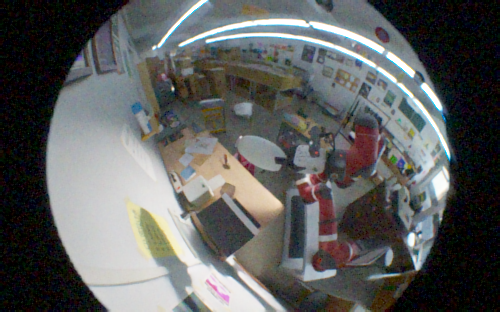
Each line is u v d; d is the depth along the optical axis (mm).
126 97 420
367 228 903
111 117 214
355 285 707
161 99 3110
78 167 56
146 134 559
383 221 680
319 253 452
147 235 185
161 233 255
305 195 710
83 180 64
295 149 411
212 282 271
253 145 430
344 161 279
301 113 1609
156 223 265
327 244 436
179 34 2357
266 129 2659
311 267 620
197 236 580
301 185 762
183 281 167
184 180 861
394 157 1240
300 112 1613
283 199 1698
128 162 277
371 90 1993
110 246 67
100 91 131
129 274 60
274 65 3787
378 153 406
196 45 4771
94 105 110
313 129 338
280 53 3628
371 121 203
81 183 57
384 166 2309
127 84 468
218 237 489
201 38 4555
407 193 512
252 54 4579
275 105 2985
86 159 81
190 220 697
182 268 200
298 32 2276
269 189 1788
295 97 4180
